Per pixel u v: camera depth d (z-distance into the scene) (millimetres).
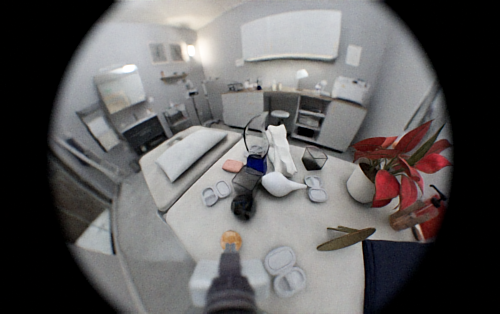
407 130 252
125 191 899
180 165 372
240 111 1838
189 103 2078
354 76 800
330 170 365
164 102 1527
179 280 336
